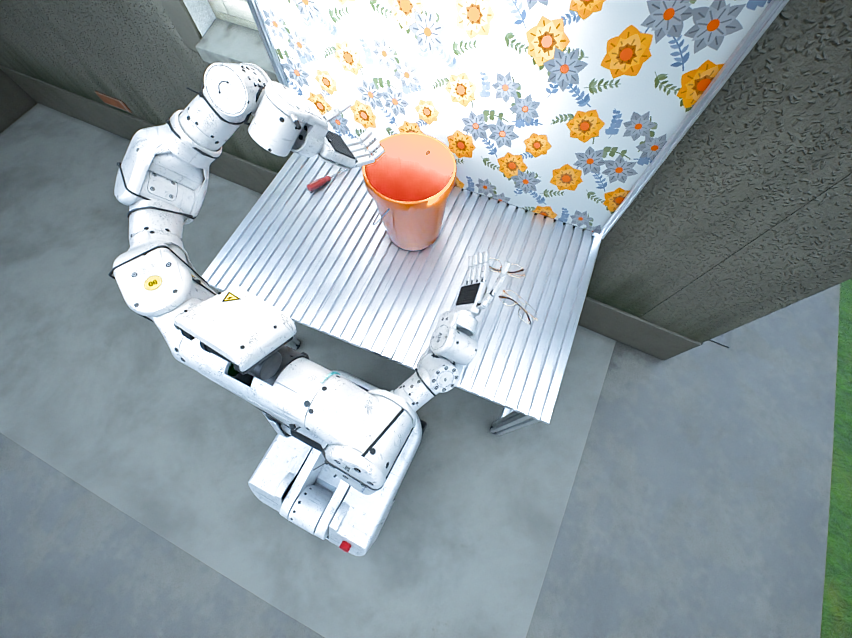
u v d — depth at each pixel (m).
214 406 1.721
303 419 0.525
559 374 1.020
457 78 0.912
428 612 1.432
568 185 1.073
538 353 1.042
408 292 1.110
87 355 1.807
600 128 0.882
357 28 0.895
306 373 0.541
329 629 1.407
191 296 0.592
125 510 1.551
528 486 1.608
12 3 1.600
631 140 0.877
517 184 1.148
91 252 2.031
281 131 0.606
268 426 1.690
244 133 1.721
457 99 0.964
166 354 1.814
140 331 1.858
